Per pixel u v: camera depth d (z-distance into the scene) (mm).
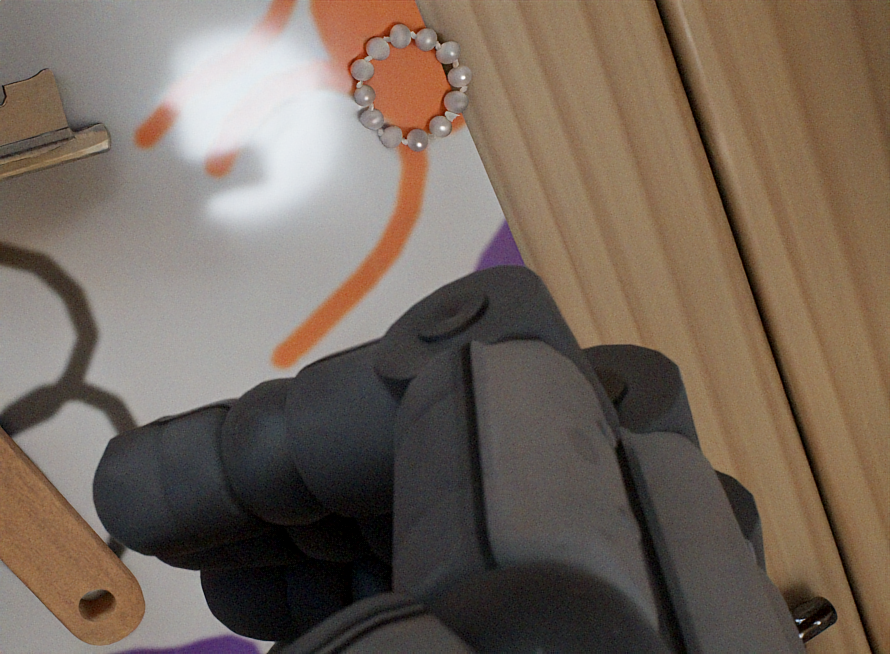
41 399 282
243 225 278
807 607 346
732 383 326
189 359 287
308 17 266
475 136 287
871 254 321
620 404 107
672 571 89
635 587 71
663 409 105
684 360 320
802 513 346
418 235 289
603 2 282
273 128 272
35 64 257
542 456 78
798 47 297
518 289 95
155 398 288
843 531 352
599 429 86
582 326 310
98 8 256
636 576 72
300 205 280
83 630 294
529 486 75
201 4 260
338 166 279
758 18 292
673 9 287
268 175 276
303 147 275
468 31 278
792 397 334
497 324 92
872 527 353
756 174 306
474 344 91
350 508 103
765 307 322
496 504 74
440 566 72
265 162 275
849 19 297
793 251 316
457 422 83
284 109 271
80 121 263
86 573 289
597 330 311
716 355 322
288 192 278
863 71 303
